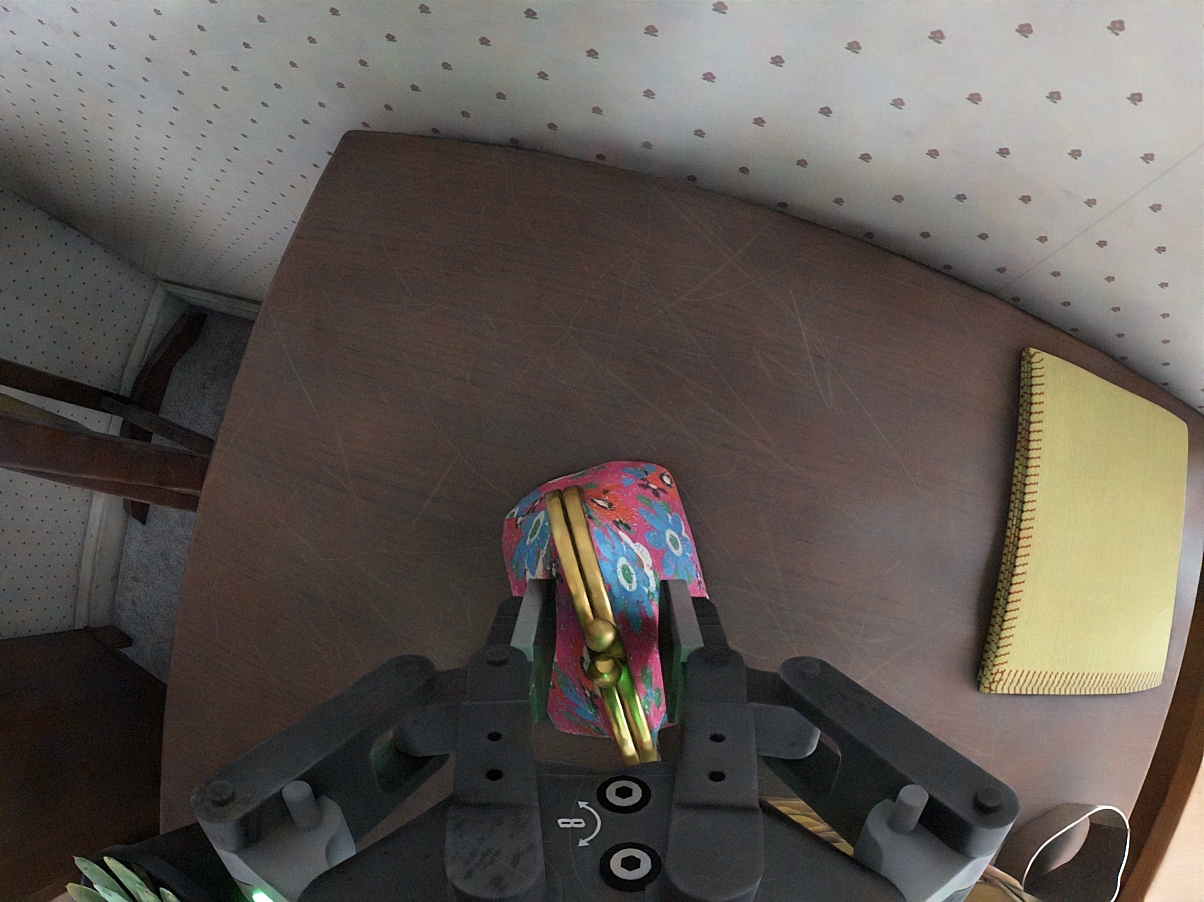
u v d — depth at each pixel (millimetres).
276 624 227
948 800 66
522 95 239
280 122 298
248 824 64
